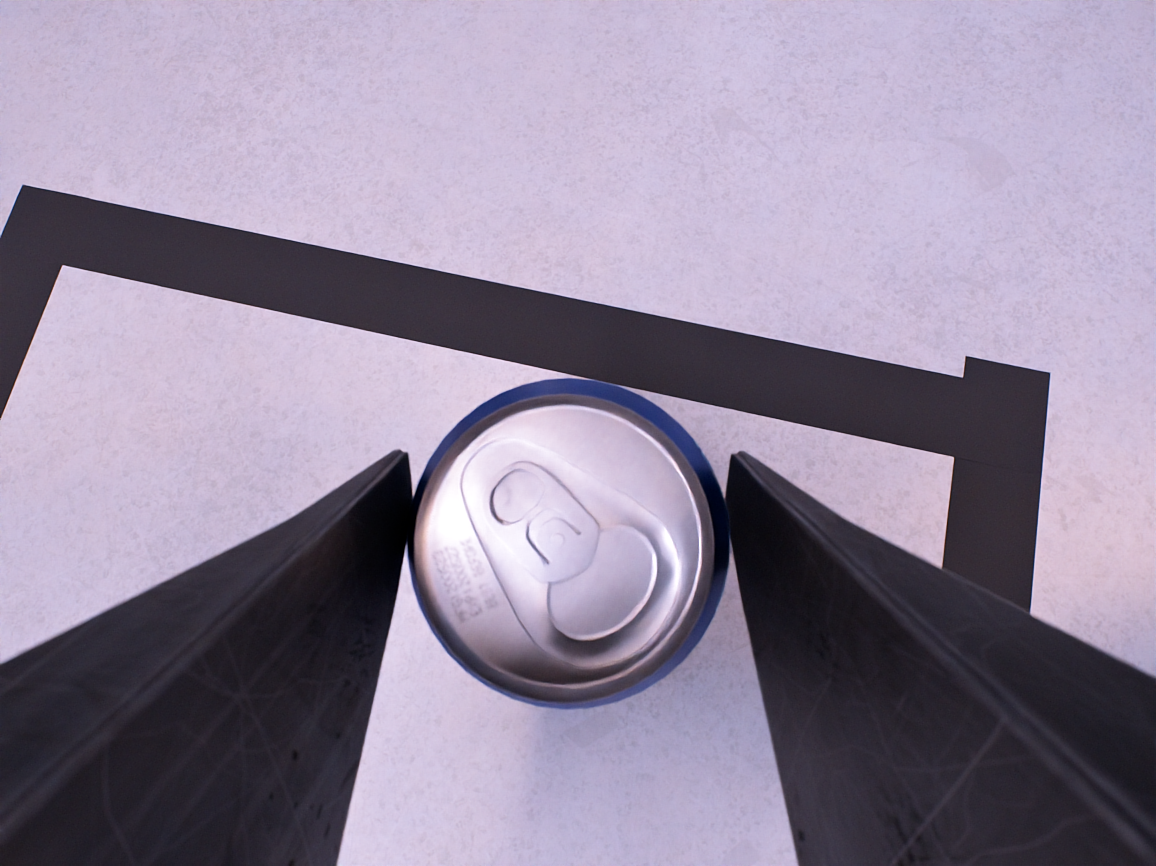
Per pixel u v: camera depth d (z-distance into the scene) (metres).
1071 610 0.182
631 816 0.176
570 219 0.213
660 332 0.203
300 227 0.216
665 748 0.179
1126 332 0.198
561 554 0.074
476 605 0.074
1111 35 0.219
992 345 0.199
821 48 0.223
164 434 0.203
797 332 0.202
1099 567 0.184
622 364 0.202
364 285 0.211
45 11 0.238
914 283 0.204
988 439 0.193
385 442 0.200
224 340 0.209
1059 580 0.184
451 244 0.213
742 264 0.207
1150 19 0.220
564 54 0.226
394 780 0.180
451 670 0.185
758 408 0.197
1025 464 0.191
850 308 0.203
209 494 0.199
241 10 0.235
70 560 0.196
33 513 0.200
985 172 0.211
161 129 0.226
